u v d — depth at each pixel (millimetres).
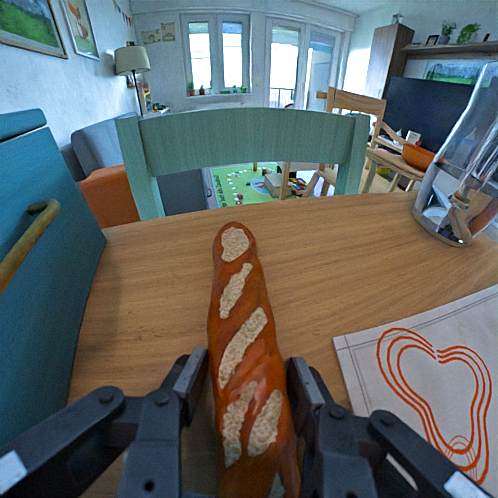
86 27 767
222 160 286
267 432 59
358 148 280
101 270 154
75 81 799
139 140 220
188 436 71
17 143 69
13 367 51
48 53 527
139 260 164
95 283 143
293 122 258
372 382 86
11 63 376
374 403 77
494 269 143
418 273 149
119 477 51
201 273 155
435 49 1145
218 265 133
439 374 81
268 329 98
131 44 1431
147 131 220
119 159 983
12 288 62
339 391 88
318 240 184
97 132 750
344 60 2554
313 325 121
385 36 1484
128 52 1166
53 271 97
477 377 72
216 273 129
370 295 136
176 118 221
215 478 57
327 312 128
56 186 107
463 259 159
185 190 846
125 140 215
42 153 91
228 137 262
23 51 410
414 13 1198
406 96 1645
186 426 56
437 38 1114
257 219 208
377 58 1748
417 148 435
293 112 246
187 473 57
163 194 830
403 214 224
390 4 1368
